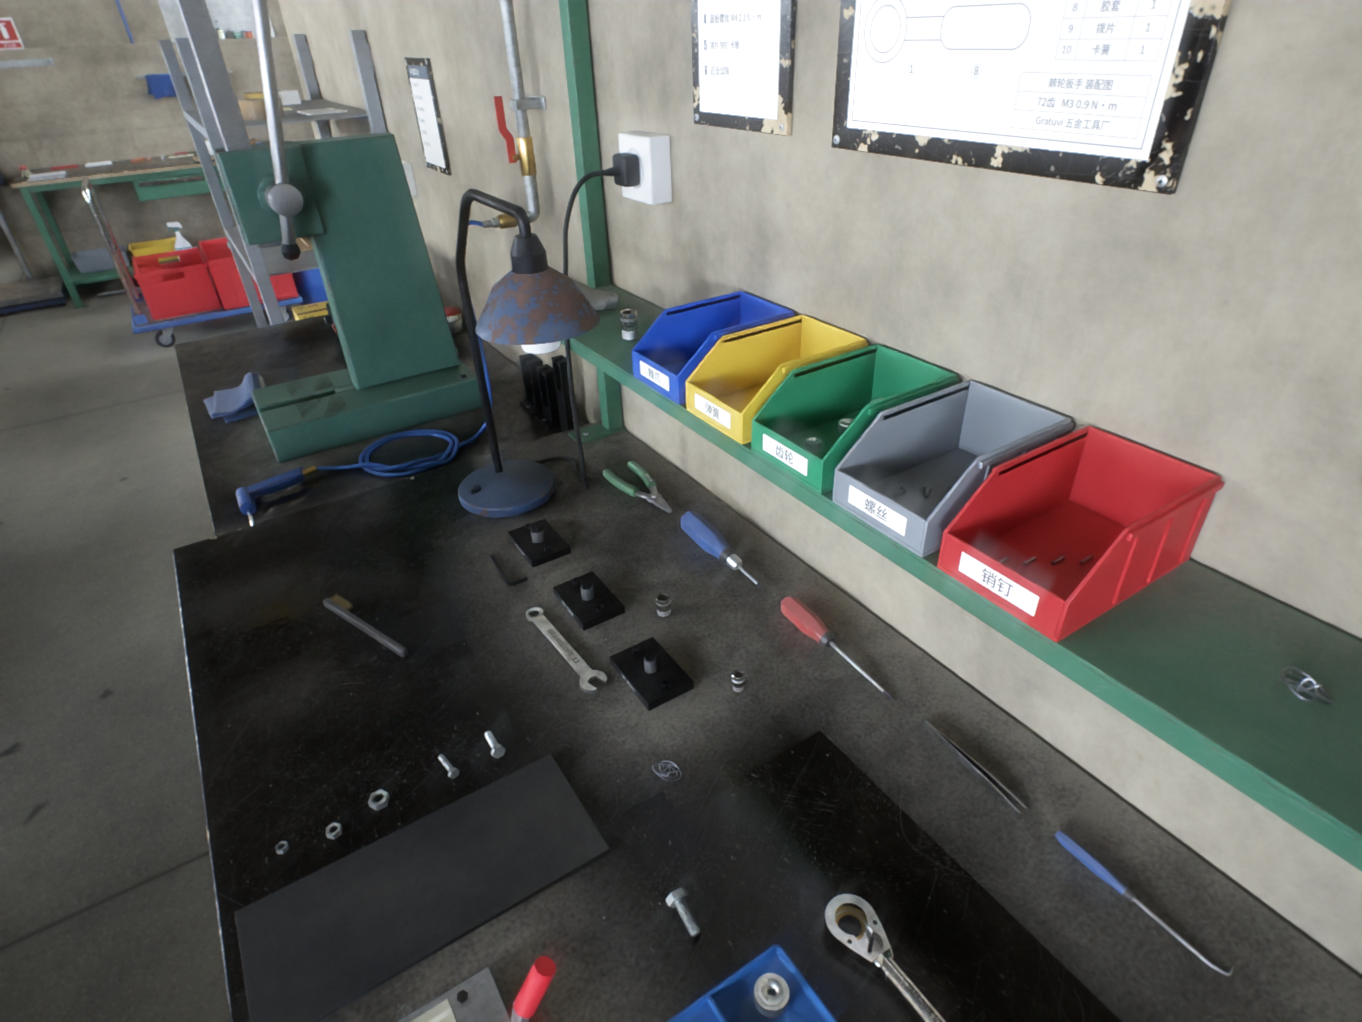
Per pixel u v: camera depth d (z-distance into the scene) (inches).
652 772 30.32
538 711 33.25
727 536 43.86
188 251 183.49
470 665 35.83
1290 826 23.54
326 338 81.31
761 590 39.65
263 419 58.10
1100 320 23.49
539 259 32.69
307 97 117.24
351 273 57.88
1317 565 20.61
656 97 39.54
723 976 23.76
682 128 38.49
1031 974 23.46
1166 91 19.77
